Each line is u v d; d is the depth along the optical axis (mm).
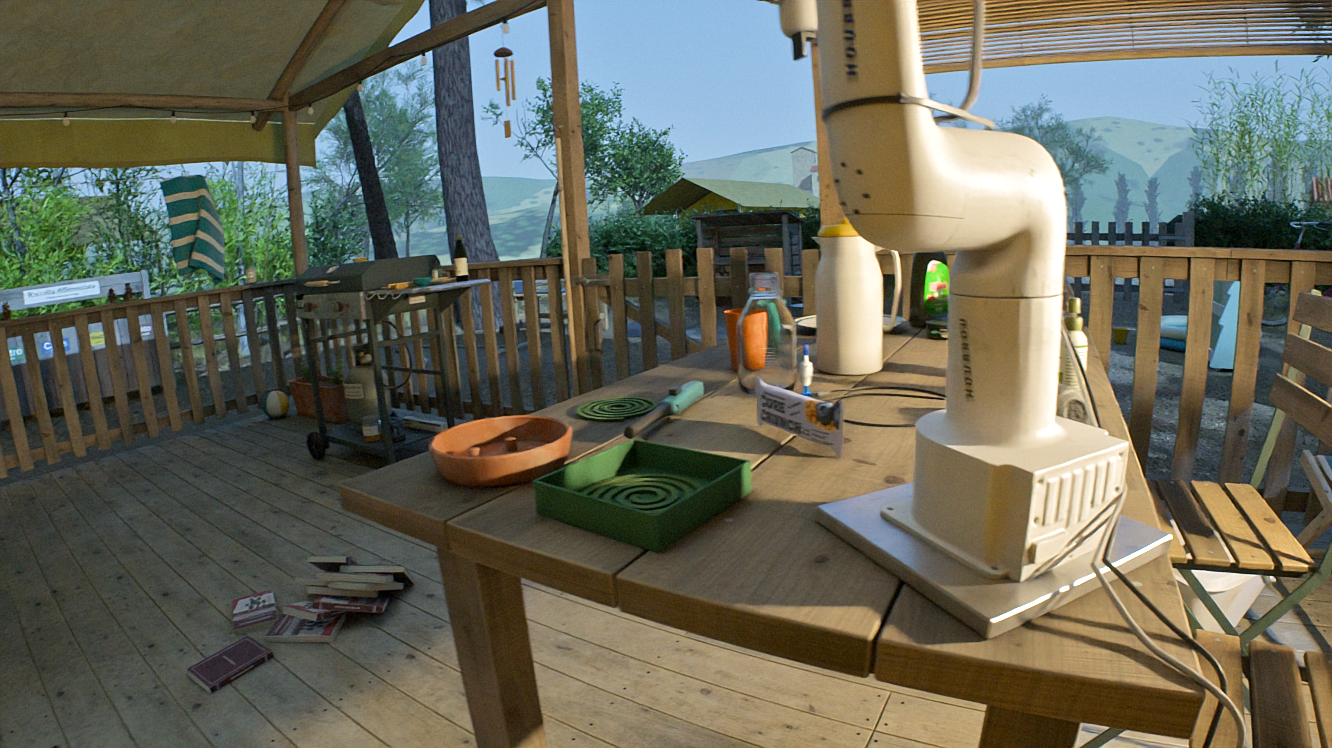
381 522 633
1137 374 1741
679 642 1568
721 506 553
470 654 740
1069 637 325
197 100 3538
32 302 4546
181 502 2606
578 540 519
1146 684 272
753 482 618
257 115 4142
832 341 1028
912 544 436
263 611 1696
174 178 3508
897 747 1128
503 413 3357
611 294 2814
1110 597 329
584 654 1540
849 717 1235
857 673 365
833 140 376
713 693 1362
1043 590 354
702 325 2596
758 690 1357
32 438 3824
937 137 342
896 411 812
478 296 7980
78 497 2656
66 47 2686
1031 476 354
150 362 5173
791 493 584
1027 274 381
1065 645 318
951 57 1863
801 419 705
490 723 753
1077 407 644
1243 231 6008
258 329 6544
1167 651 292
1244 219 5911
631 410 898
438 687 1415
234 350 3923
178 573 1946
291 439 3587
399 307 2857
